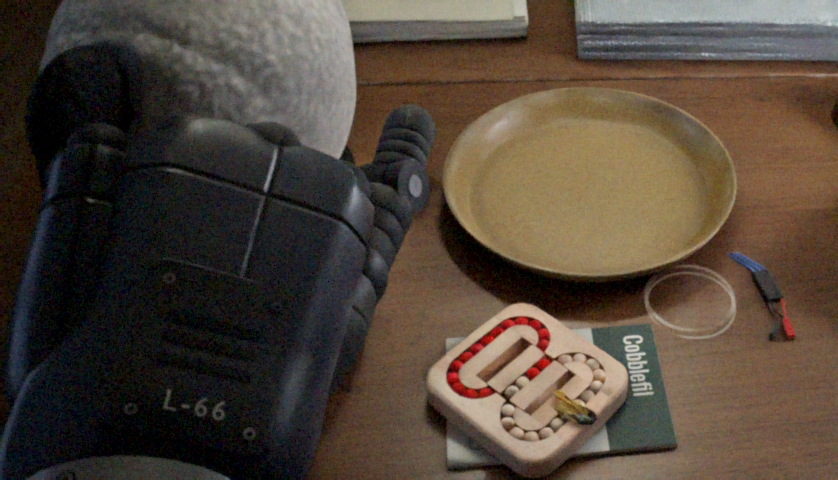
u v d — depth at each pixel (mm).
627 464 601
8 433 182
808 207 810
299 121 496
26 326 194
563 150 834
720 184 800
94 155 213
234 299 209
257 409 200
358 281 241
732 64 976
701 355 675
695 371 664
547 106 863
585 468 596
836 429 634
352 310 244
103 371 188
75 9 456
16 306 198
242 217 220
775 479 600
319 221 232
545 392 616
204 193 217
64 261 200
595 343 671
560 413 597
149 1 449
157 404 187
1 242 702
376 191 277
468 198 774
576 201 783
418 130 294
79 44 445
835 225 795
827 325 707
